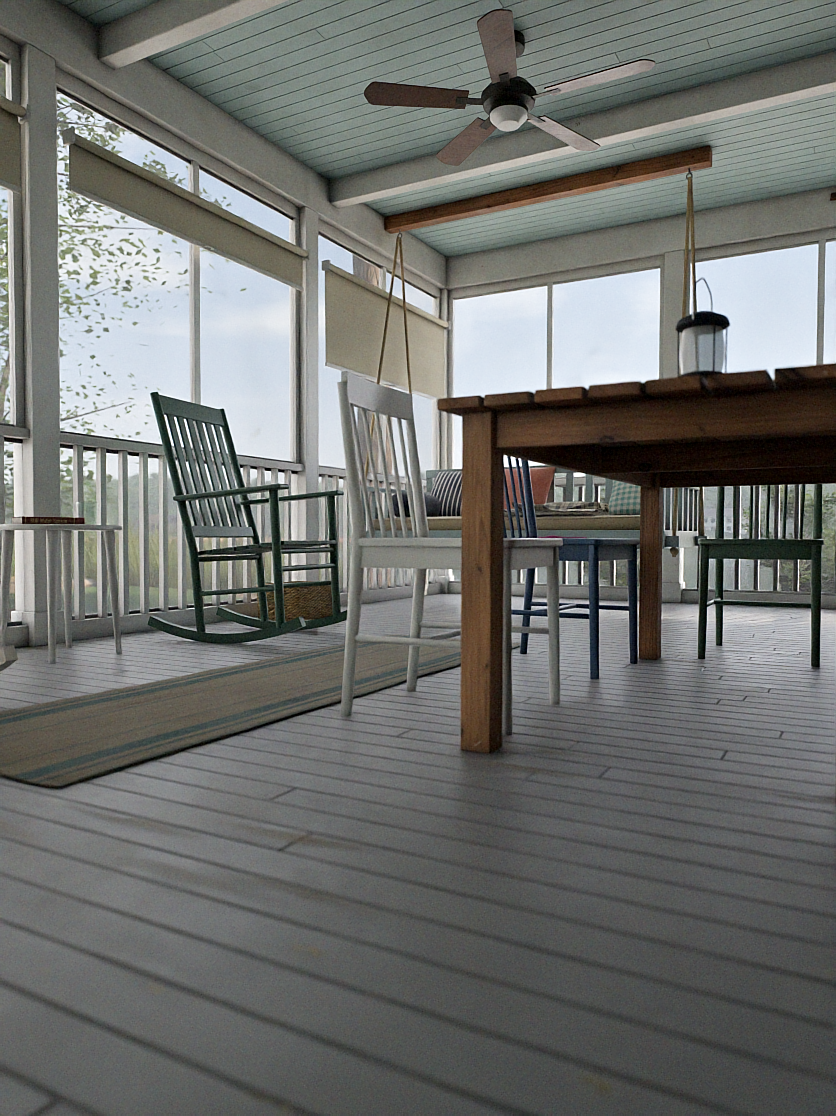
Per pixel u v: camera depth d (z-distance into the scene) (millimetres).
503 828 1275
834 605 5260
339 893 1040
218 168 4320
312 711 2125
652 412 1549
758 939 924
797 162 4842
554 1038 740
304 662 2903
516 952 894
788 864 1137
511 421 1689
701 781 1524
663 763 1645
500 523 1735
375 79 3978
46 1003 799
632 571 2937
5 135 3202
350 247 5417
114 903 1010
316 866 1125
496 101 3621
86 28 3529
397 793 1447
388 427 2287
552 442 1647
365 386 2166
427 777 1544
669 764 1638
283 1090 670
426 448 6428
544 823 1297
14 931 938
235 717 2017
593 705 2212
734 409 1477
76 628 3576
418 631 2394
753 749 1756
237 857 1156
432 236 6056
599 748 1761
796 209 5278
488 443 1689
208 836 1237
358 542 2039
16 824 1286
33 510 3357
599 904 1011
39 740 1784
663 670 2800
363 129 4466
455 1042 734
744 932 941
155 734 1841
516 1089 672
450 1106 651
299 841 1218
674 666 2888
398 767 1611
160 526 4017
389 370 5763
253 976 843
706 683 2552
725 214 5488
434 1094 665
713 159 4807
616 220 5735
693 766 1624
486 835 1244
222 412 4039
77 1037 740
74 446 3576
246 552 3790
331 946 906
